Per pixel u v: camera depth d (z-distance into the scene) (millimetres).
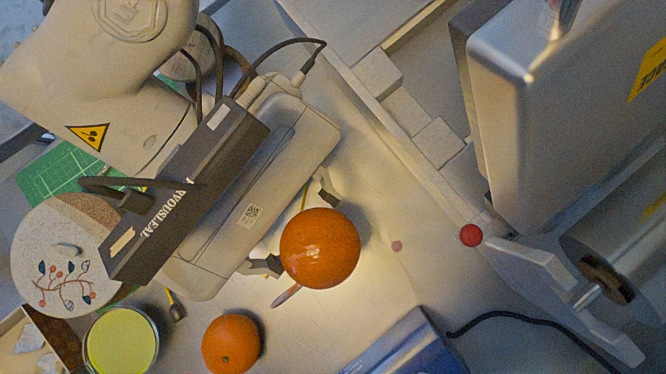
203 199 252
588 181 346
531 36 182
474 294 508
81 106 273
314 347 508
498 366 496
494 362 497
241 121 244
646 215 271
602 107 243
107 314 491
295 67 554
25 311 489
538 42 180
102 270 477
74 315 474
